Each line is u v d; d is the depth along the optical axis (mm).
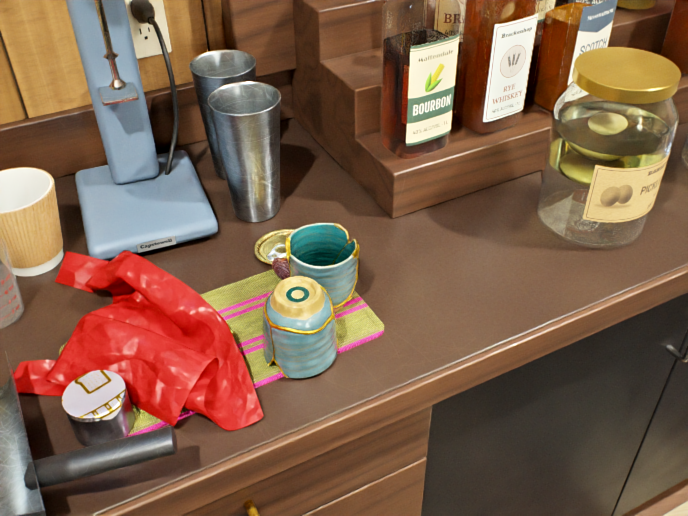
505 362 820
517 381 969
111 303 876
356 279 828
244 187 957
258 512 819
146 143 984
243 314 851
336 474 851
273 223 998
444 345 811
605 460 1283
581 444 1192
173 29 1073
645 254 931
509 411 1007
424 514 1067
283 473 798
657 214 999
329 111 1083
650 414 1259
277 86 1184
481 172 1030
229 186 976
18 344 824
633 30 1171
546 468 1181
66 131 1062
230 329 832
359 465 863
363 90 988
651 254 931
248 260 936
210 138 1043
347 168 1087
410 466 924
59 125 1052
